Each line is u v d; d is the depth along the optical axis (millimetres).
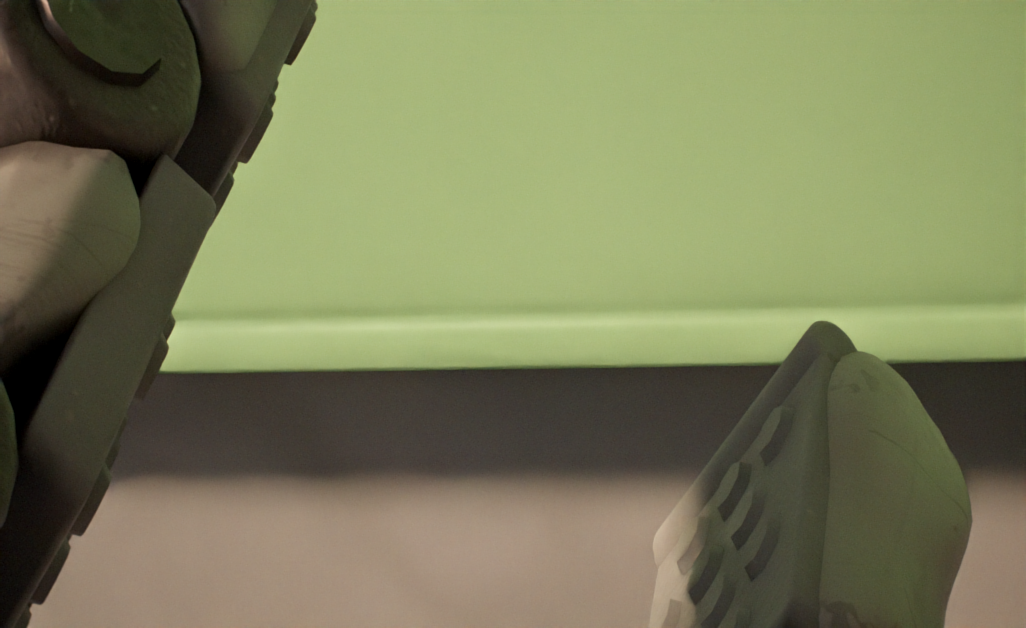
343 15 208
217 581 229
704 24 200
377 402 223
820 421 157
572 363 207
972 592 212
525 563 221
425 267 209
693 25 201
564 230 206
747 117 201
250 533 227
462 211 208
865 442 156
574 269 206
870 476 155
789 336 202
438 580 223
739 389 214
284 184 211
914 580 154
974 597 212
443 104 207
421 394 222
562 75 204
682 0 201
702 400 215
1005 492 210
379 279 210
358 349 212
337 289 211
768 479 158
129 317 125
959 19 195
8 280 121
